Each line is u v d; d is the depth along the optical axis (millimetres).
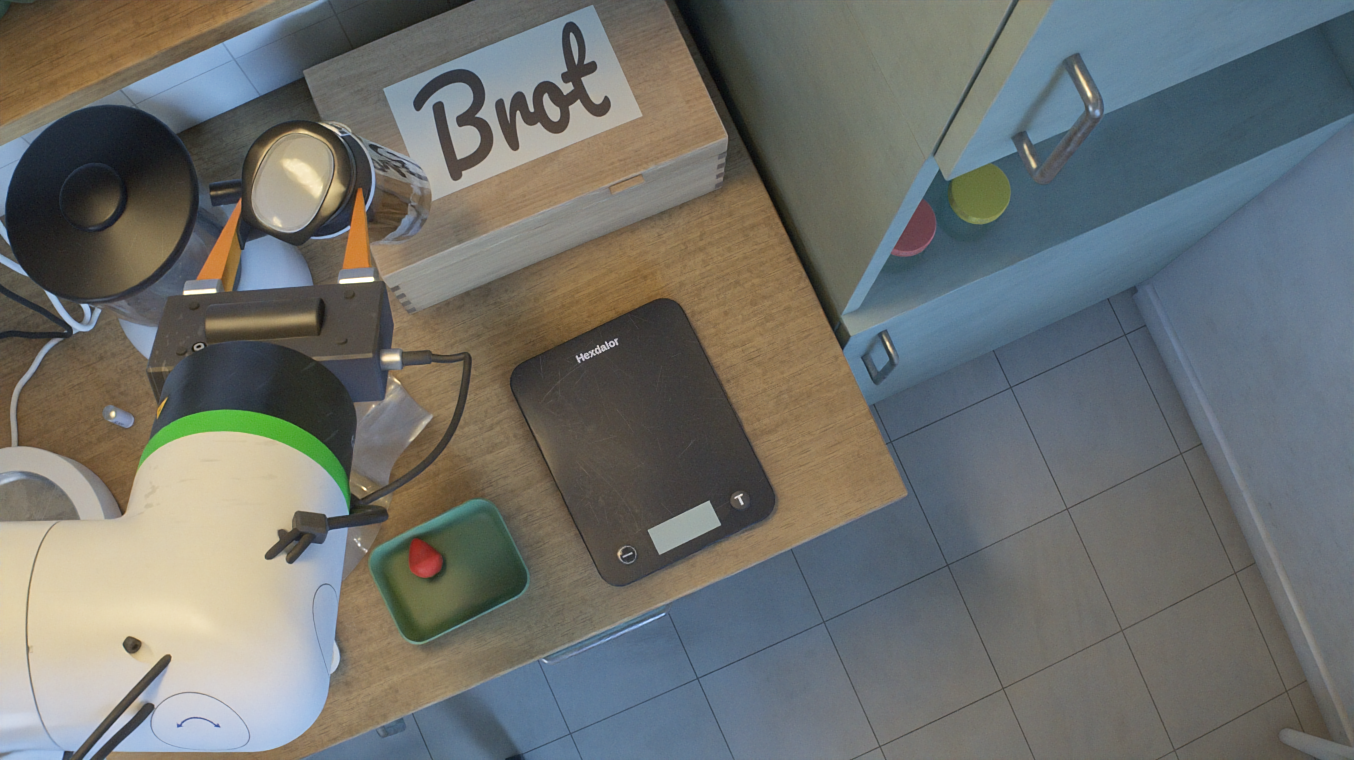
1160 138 1474
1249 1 832
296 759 1381
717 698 2269
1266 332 1982
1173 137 1474
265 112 1483
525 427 1430
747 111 1461
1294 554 2170
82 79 902
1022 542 2305
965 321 1736
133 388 1438
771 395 1434
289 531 676
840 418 1430
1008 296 1686
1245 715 2257
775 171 1455
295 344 797
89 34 907
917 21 869
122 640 628
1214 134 1475
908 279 1451
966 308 1625
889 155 1050
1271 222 1843
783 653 2280
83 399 1436
